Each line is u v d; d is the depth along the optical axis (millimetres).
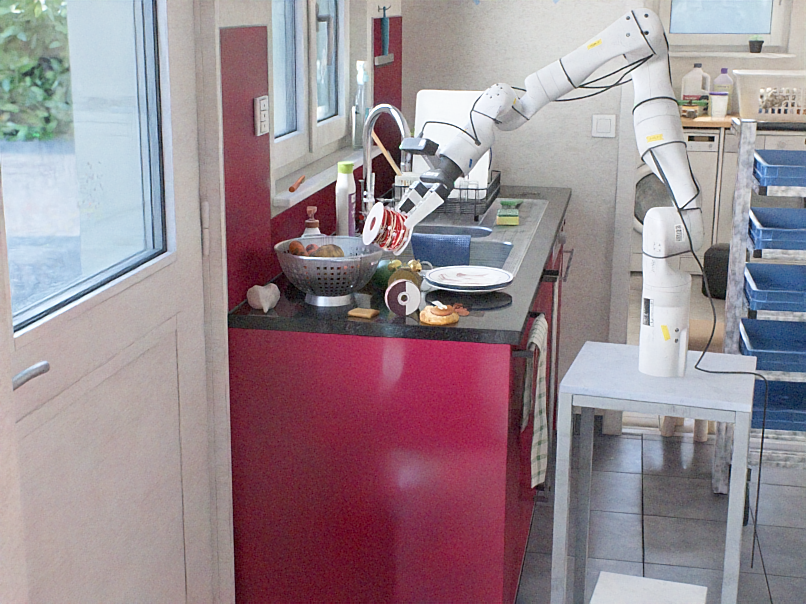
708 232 6874
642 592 2574
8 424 1441
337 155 3557
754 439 4376
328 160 3446
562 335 4370
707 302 6363
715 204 6819
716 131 6730
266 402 2541
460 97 3775
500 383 2432
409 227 2434
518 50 4157
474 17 4159
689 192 2331
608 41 2425
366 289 2731
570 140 4197
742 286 3691
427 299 2644
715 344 4204
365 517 2562
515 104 2497
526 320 2529
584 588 2719
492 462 2477
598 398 2297
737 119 3850
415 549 2557
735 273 3685
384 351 2463
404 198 2531
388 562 2577
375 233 2417
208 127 2377
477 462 2483
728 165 6764
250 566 2643
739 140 3635
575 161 4211
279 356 2510
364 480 2541
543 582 3295
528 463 3108
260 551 2629
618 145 4164
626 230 4228
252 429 2563
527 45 4148
